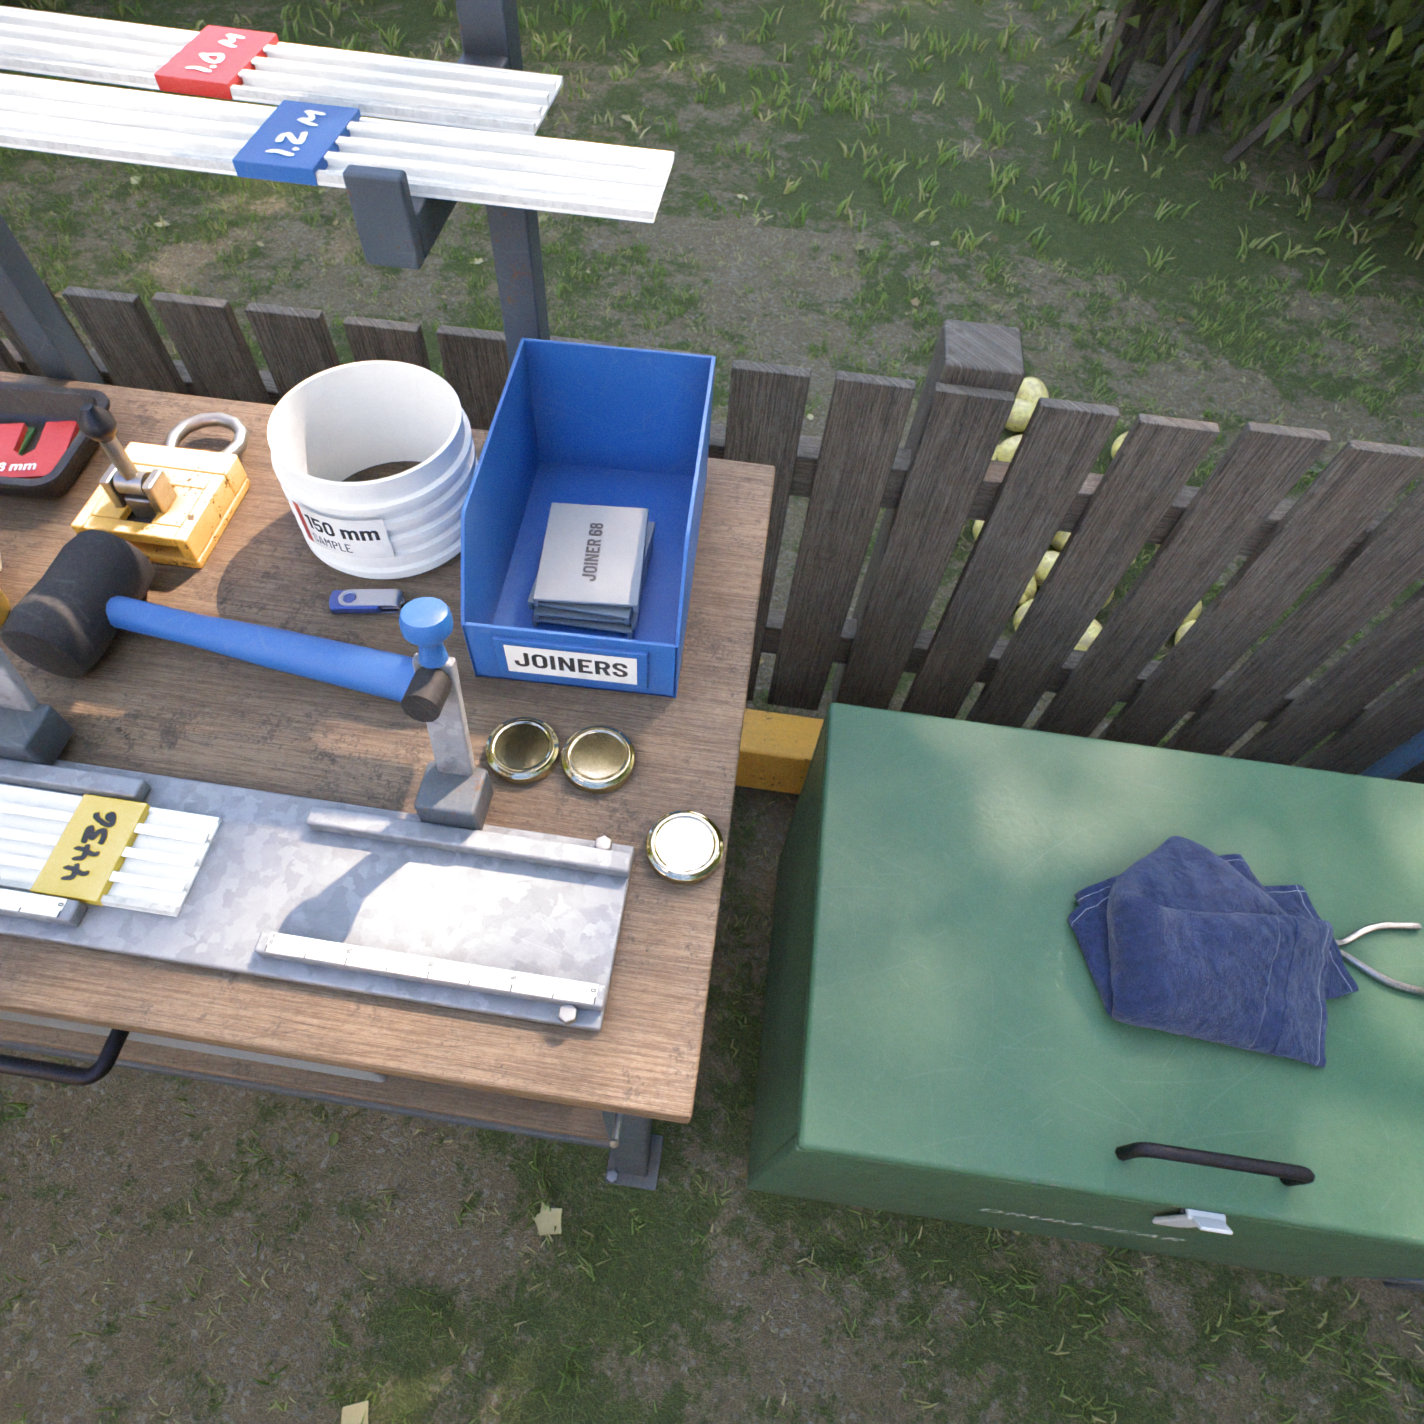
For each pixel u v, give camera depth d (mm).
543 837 584
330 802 592
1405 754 1158
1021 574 1207
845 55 3094
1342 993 831
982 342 1003
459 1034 523
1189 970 790
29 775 581
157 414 802
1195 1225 769
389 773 614
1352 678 1286
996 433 1024
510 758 613
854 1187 952
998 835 920
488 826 587
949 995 829
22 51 520
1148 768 970
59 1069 607
